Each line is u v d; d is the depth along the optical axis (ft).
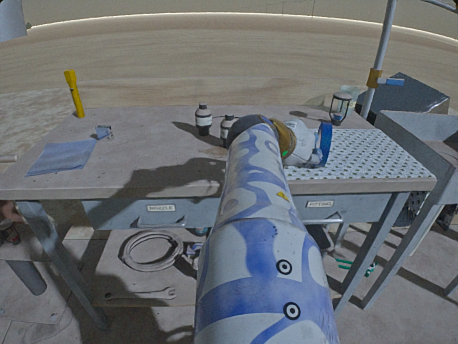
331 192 2.126
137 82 3.346
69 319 3.876
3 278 4.385
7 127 10.623
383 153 2.463
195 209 2.353
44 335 3.610
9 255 3.135
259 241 0.433
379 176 2.121
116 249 4.118
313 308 0.377
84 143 2.534
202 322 0.404
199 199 2.283
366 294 4.018
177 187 2.011
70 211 6.059
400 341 3.613
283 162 1.504
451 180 2.423
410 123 3.743
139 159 2.327
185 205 2.317
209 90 3.470
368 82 3.430
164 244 4.228
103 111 3.398
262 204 0.529
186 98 3.520
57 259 2.690
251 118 1.068
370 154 2.437
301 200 2.354
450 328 3.670
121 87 3.370
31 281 3.924
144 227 2.274
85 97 3.412
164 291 3.487
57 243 2.633
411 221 5.523
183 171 2.168
